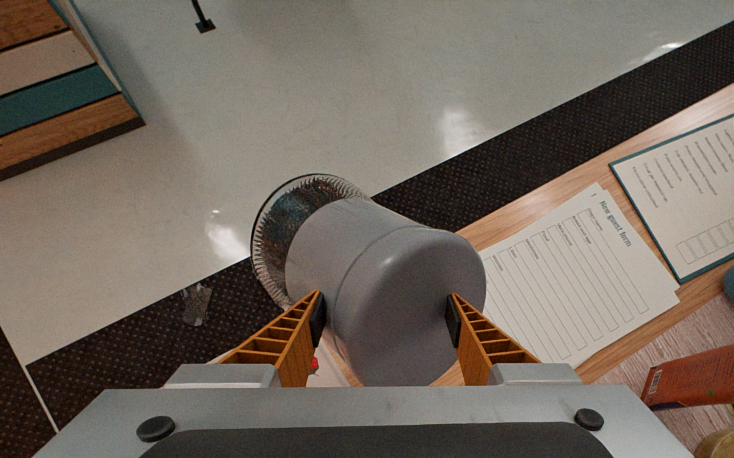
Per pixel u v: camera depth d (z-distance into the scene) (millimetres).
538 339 451
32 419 1203
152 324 1301
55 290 1284
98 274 1311
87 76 1194
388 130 1557
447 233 147
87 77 1196
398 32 1652
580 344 457
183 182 1408
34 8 1006
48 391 1223
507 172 1589
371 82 1589
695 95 1797
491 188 1566
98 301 1295
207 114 1469
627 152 524
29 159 1314
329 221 169
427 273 149
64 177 1356
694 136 539
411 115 1584
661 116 1748
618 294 476
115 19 1493
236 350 106
